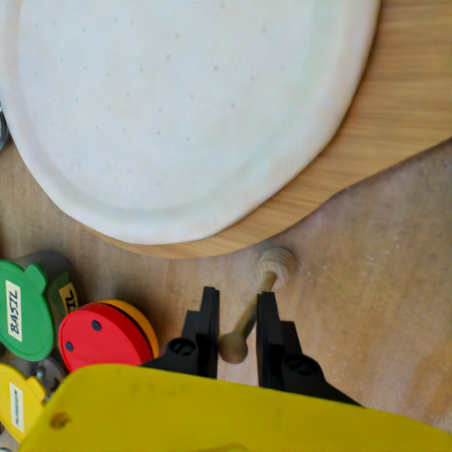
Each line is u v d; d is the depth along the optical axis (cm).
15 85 29.5
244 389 8.4
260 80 18.7
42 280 27.9
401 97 15.9
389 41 15.7
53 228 34.1
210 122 20.9
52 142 29.4
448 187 16.5
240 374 25.7
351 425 7.2
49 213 33.9
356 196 18.7
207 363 12.2
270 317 13.1
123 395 8.6
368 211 18.6
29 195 35.0
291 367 10.9
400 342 19.2
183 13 20.3
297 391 9.9
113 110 24.9
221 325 25.6
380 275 19.0
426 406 19.2
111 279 31.1
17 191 36.0
